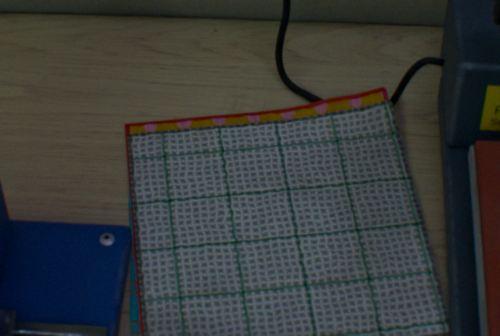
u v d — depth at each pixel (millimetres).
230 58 1145
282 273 969
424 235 994
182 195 1026
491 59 947
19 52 1154
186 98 1110
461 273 923
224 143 1066
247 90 1116
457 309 901
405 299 950
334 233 997
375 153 1056
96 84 1123
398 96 1066
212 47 1156
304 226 1002
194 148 1062
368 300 950
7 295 934
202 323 937
